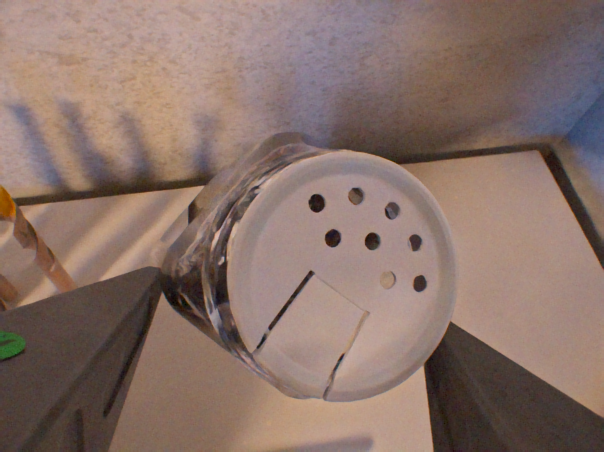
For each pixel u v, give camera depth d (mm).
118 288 88
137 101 301
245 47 283
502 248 358
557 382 312
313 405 289
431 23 296
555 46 336
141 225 335
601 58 357
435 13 290
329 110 346
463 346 91
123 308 80
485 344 94
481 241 359
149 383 284
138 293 87
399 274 80
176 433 273
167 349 295
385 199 80
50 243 321
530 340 325
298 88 321
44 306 76
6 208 214
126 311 79
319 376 75
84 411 62
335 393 75
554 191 391
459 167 392
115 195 380
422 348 80
